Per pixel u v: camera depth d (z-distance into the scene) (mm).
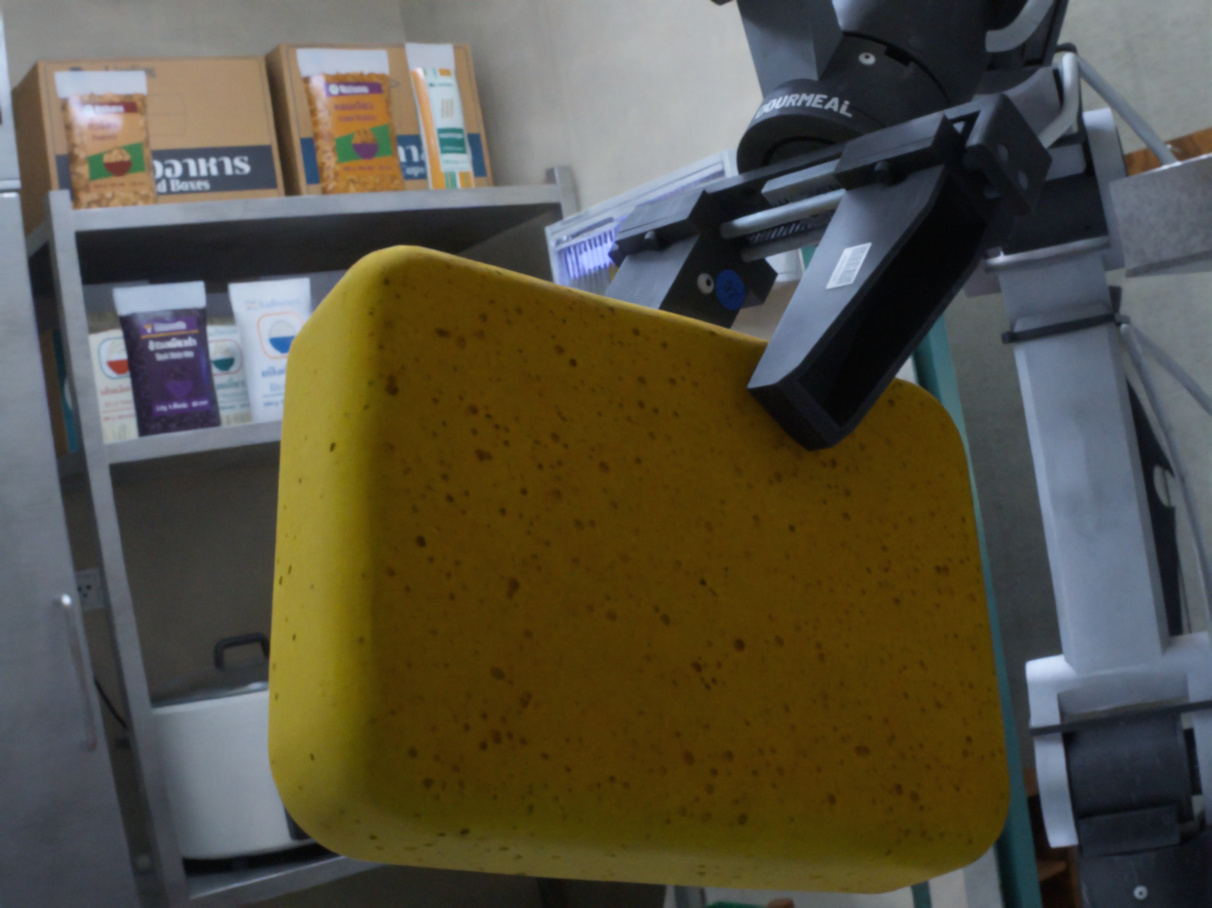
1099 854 734
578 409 380
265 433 2403
